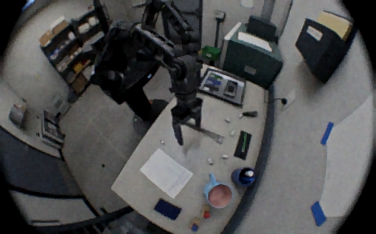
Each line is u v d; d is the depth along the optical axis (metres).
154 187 0.423
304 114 0.249
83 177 1.114
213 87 0.694
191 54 0.448
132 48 1.561
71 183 0.910
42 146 0.771
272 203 0.204
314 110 0.195
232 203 0.364
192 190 0.414
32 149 0.464
